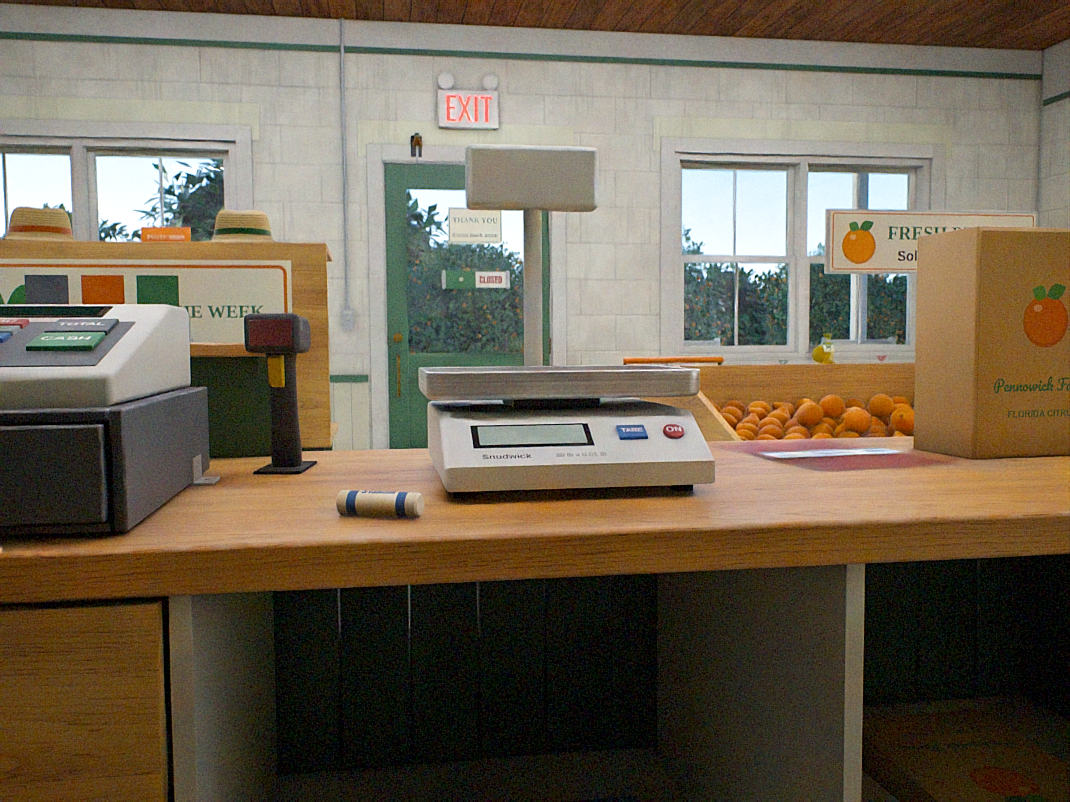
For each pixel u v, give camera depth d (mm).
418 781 1387
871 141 5796
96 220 5224
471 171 1231
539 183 1245
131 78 5113
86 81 5078
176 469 1009
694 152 5649
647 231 5615
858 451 1337
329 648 1411
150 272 2734
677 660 1391
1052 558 1519
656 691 1497
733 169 5777
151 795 777
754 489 1037
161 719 776
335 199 5321
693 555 836
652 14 5222
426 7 5088
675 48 5563
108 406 832
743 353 5825
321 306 2816
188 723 796
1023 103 5941
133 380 899
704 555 838
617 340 5629
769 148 5688
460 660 1444
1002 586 1581
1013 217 3140
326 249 2809
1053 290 1289
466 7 5092
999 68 5893
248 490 1055
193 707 796
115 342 912
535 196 1245
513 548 810
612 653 1482
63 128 5064
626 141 5560
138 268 2728
